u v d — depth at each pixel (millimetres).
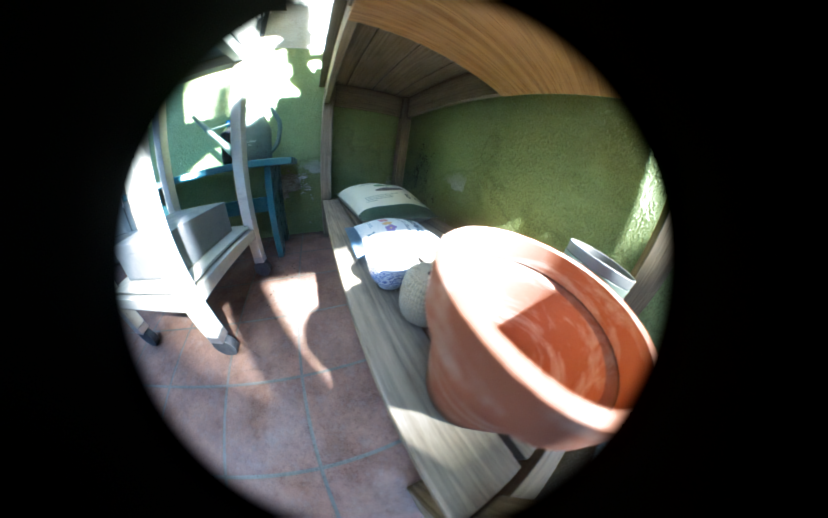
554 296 122
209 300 394
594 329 76
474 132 489
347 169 856
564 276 117
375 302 251
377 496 124
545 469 54
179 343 232
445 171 674
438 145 674
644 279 106
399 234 368
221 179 557
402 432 109
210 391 189
